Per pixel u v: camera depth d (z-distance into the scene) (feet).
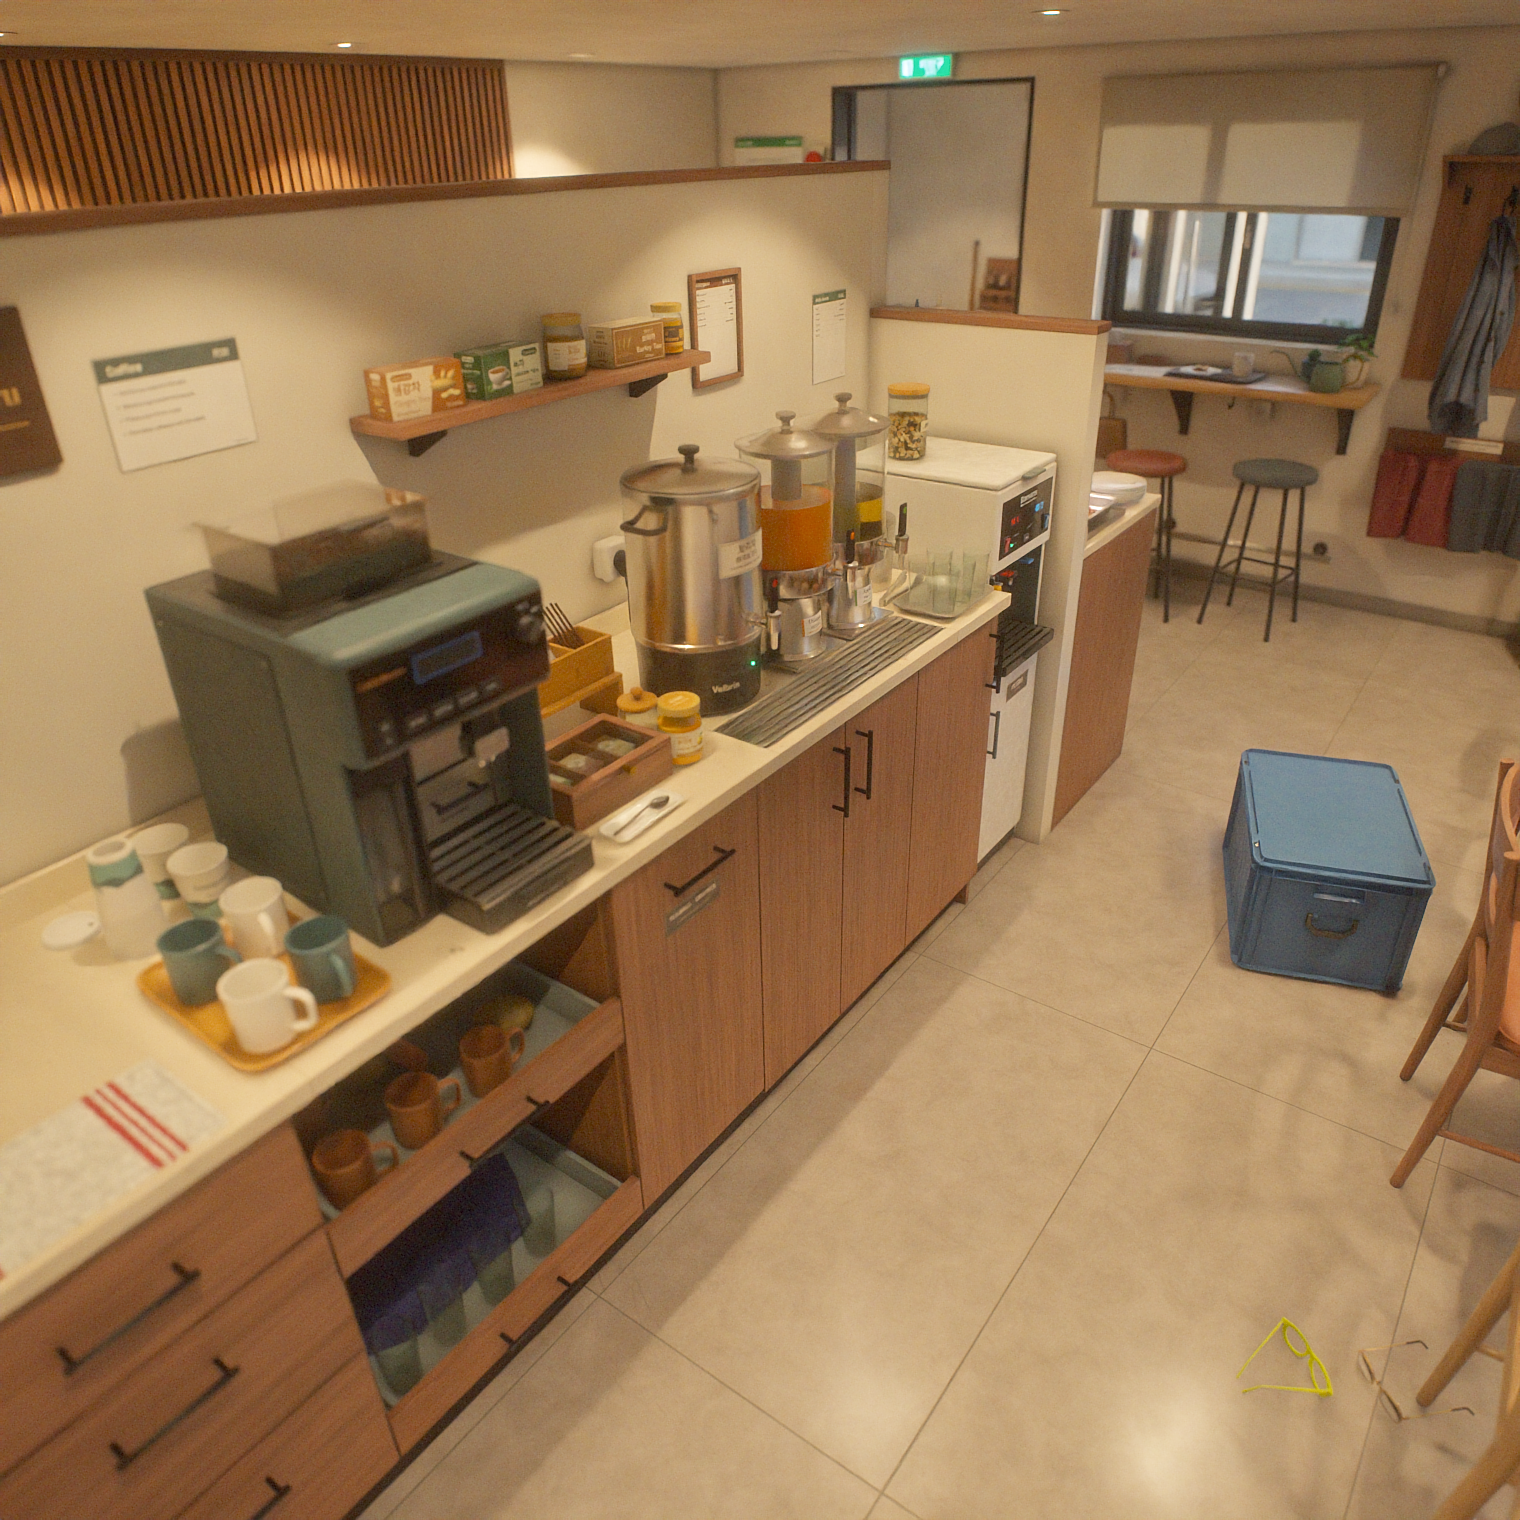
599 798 5.823
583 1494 5.712
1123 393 16.680
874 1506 5.628
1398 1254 6.808
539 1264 6.407
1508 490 13.961
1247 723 12.996
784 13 10.817
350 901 4.925
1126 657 11.568
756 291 8.380
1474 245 13.398
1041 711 10.273
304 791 4.766
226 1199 4.219
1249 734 12.760
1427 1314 6.447
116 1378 4.019
